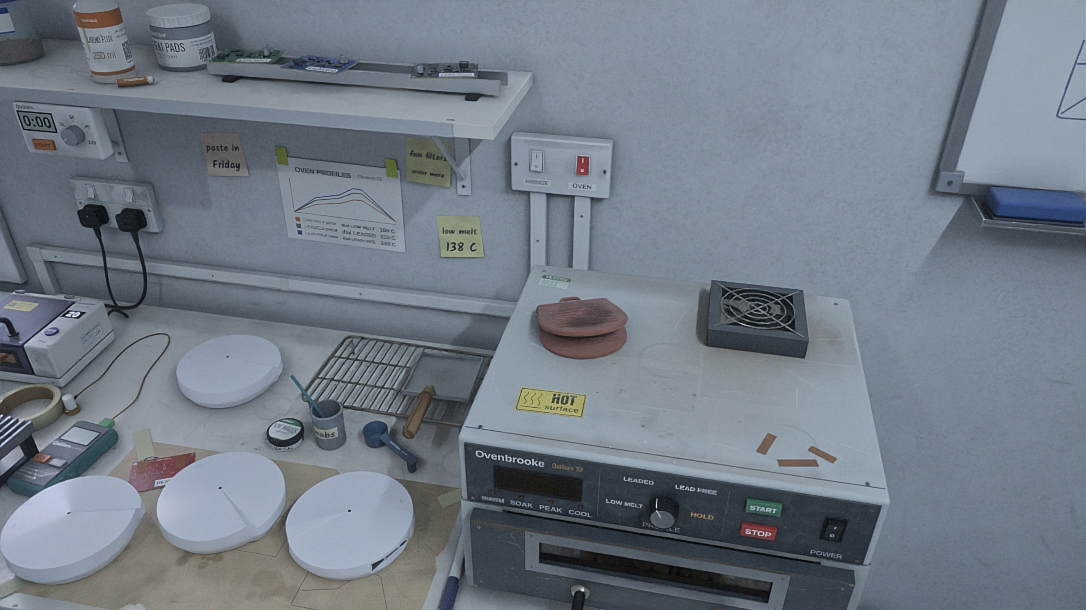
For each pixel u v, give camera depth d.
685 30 1.066
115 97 1.043
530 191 1.221
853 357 0.960
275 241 1.390
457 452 1.178
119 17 1.059
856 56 1.039
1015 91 1.011
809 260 1.202
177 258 1.456
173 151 1.336
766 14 1.035
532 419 0.863
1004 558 1.425
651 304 1.055
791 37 1.043
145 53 1.204
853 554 0.809
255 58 1.096
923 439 1.328
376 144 1.251
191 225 1.410
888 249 1.168
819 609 0.838
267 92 1.056
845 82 1.059
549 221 1.259
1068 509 1.342
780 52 1.056
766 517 0.807
